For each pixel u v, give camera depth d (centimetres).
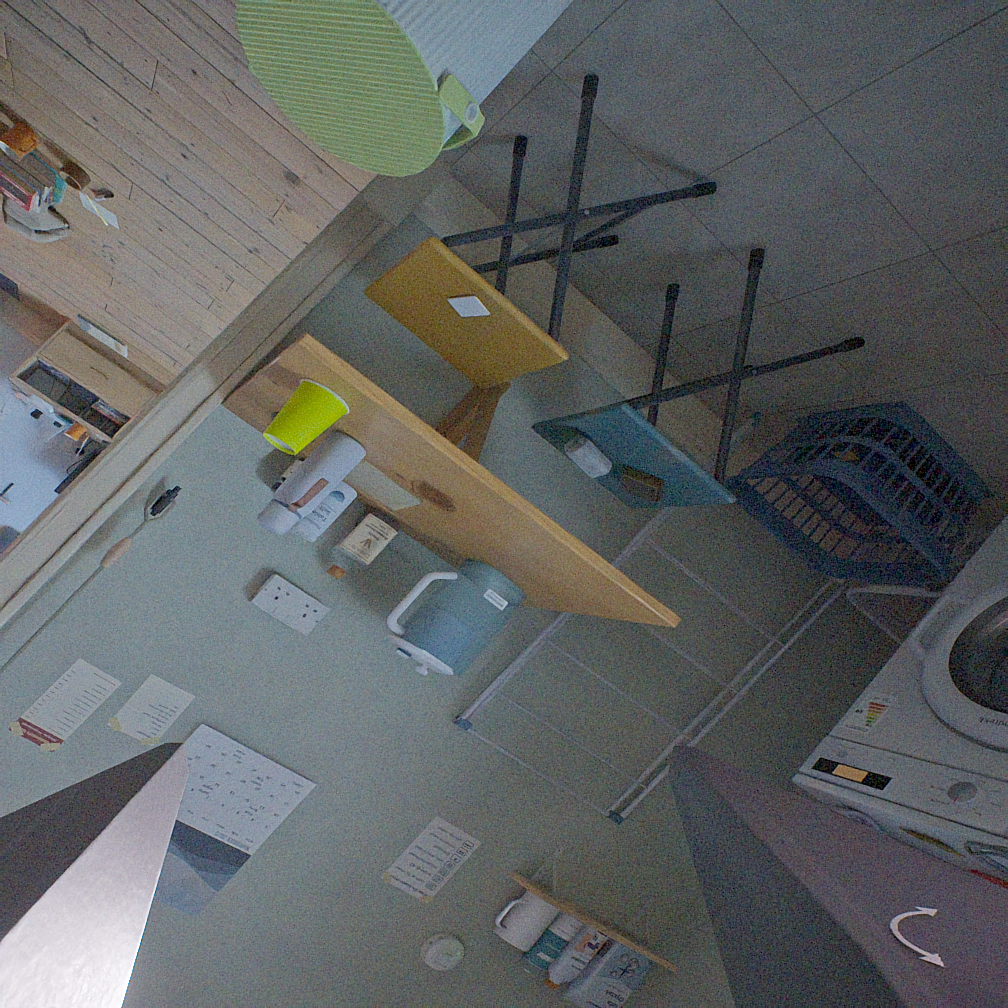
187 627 177.9
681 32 123.2
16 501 513.4
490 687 197.7
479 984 213.9
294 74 123.7
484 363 156.5
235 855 188.2
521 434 195.9
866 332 157.8
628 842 222.4
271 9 114.2
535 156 162.1
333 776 193.2
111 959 9.3
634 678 215.6
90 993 8.7
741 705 227.9
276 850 191.3
